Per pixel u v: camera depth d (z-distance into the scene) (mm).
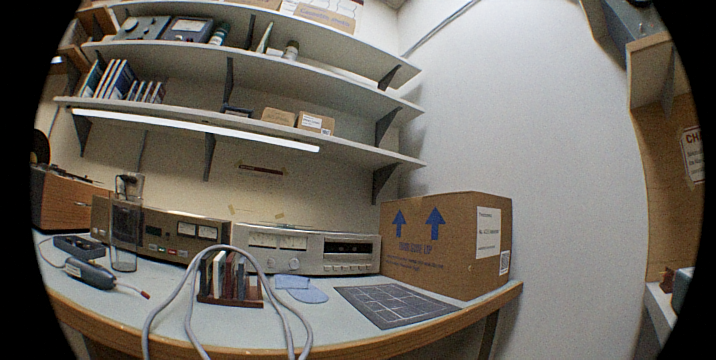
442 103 920
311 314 306
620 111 263
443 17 936
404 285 535
